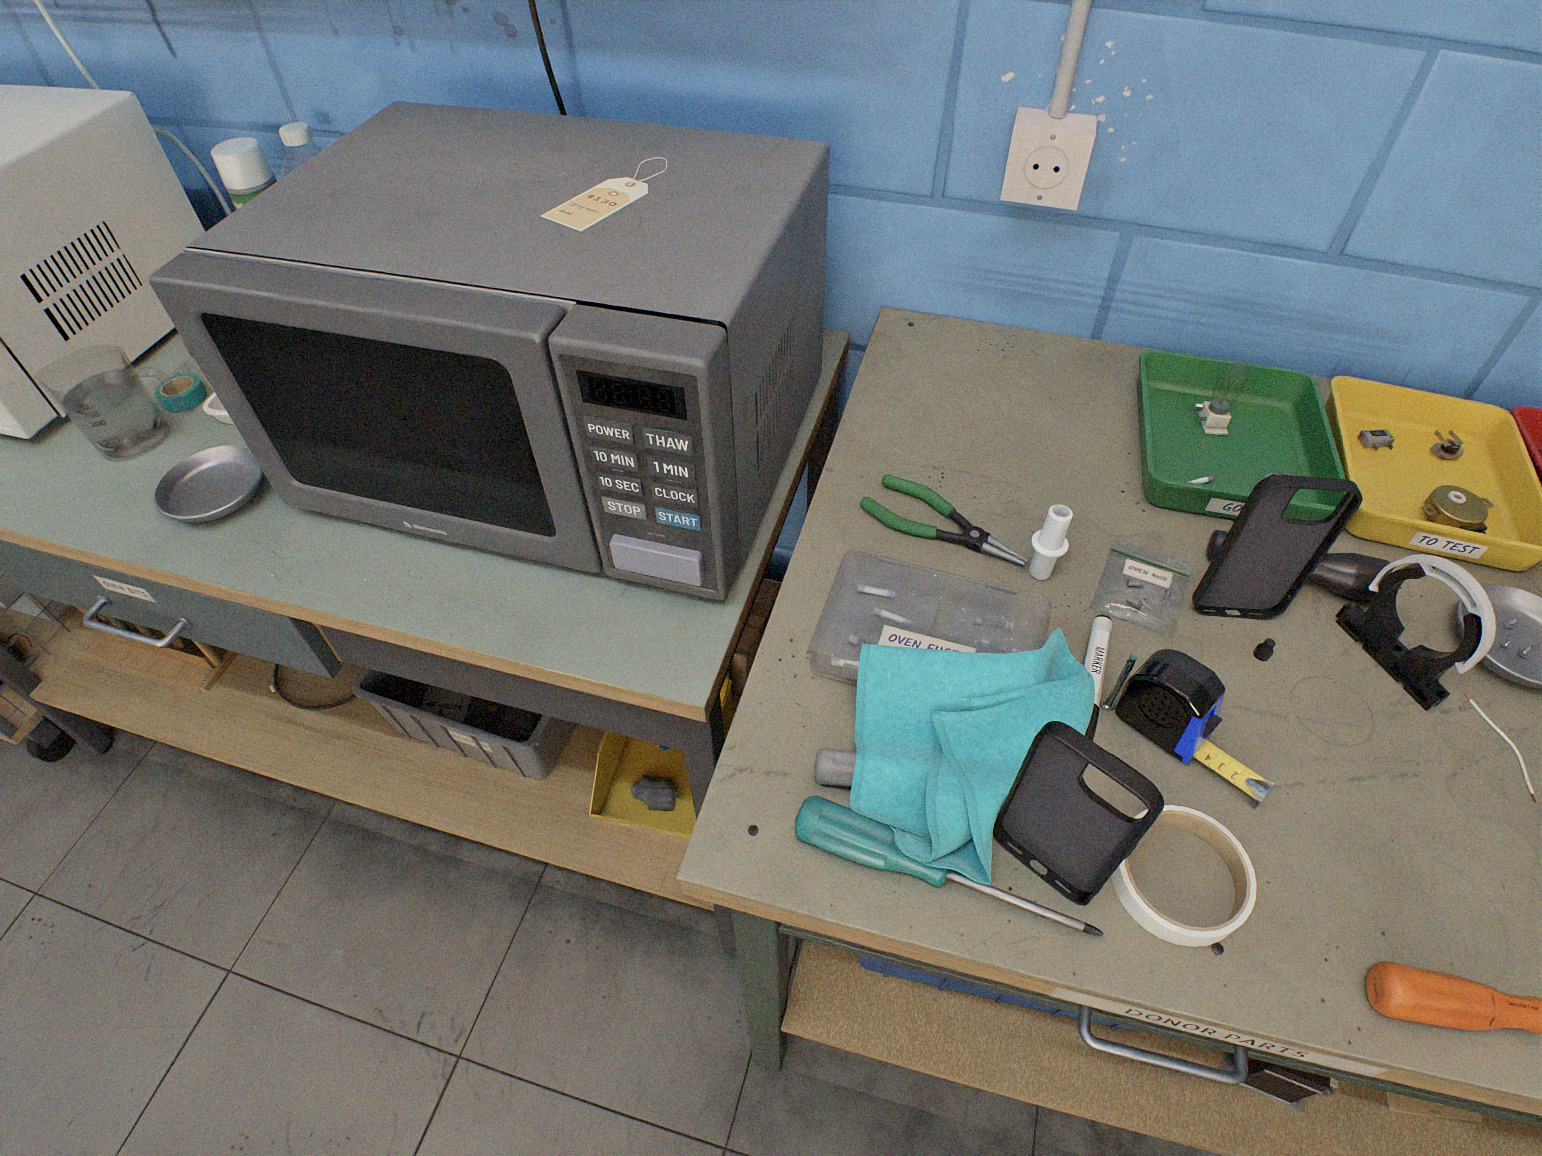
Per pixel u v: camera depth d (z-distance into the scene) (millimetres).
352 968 1257
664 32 823
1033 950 518
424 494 763
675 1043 1193
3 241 810
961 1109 1136
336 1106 1135
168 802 1432
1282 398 860
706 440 591
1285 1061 604
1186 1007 495
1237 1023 488
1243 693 639
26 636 1473
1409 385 878
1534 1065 467
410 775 1240
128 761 1483
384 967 1259
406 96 947
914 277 950
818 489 786
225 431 910
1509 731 614
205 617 830
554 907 1320
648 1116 1133
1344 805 578
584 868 1149
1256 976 506
